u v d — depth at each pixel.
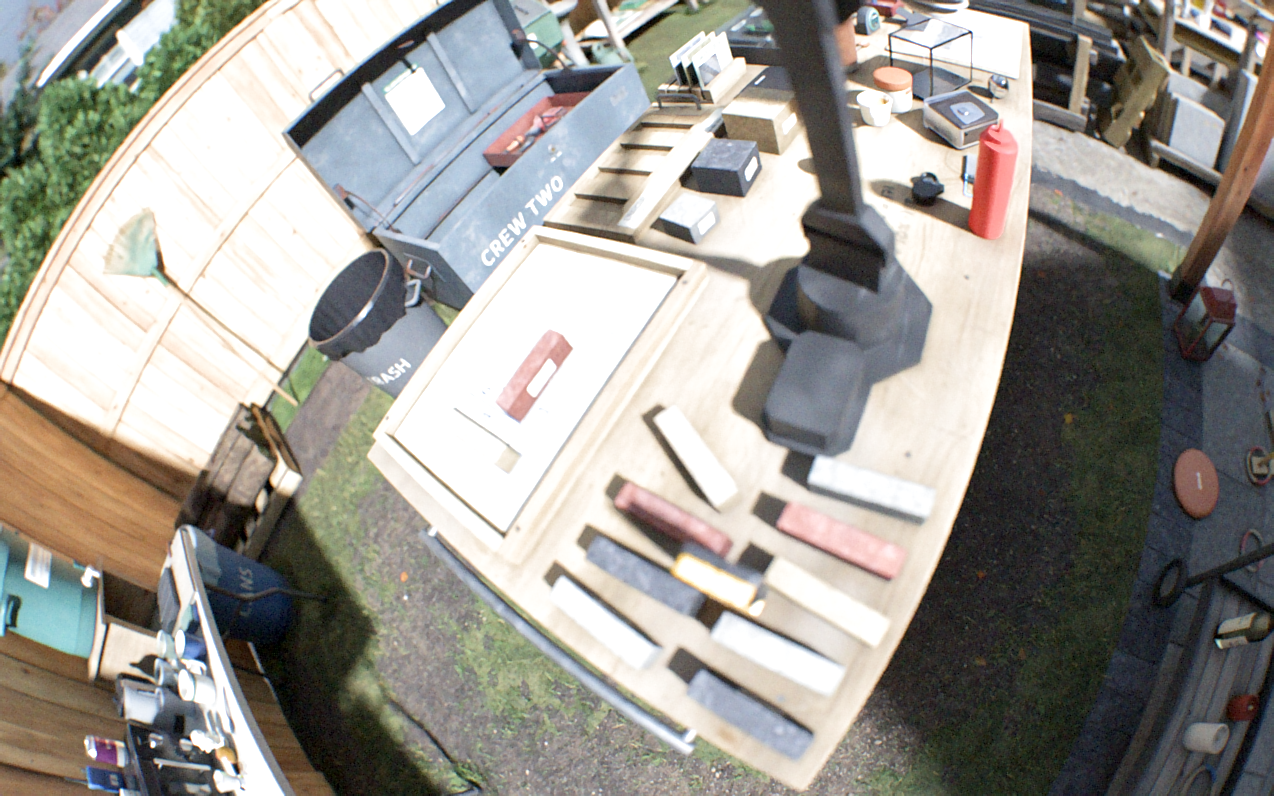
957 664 0.972
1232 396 0.876
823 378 0.511
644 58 3.181
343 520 1.842
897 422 0.515
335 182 1.712
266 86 1.815
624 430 0.622
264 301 2.360
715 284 0.694
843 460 0.516
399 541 1.693
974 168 0.646
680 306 0.661
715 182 0.767
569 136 1.813
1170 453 0.943
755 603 0.426
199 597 0.921
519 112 2.208
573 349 0.696
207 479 1.798
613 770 1.096
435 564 1.602
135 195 1.401
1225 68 0.755
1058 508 1.052
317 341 1.601
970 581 1.067
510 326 0.767
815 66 0.294
